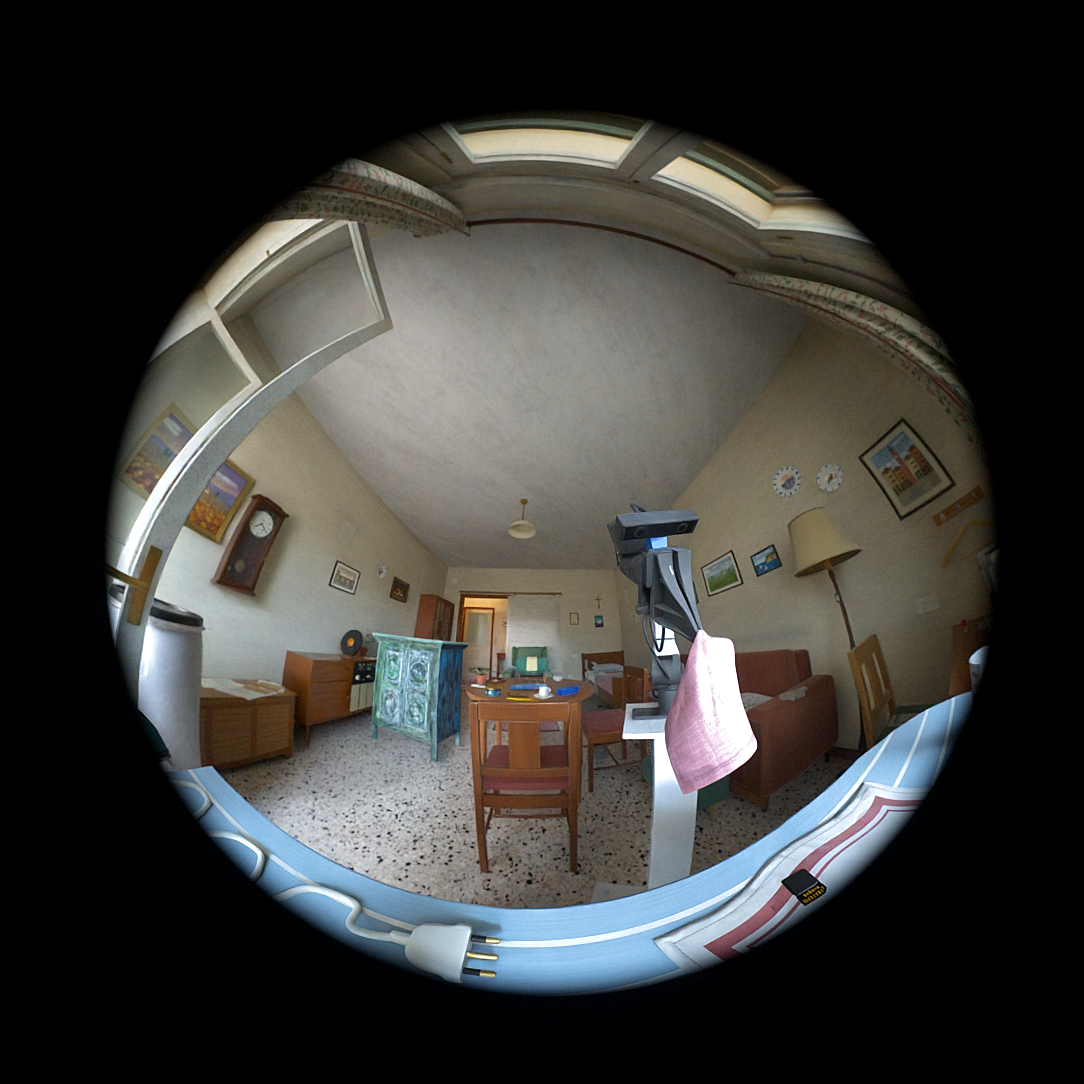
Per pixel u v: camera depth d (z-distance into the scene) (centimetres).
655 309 81.6
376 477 207.1
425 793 78.3
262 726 47.8
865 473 52.3
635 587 393.0
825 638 76.8
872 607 50.0
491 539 363.9
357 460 178.9
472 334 97.8
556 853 47.0
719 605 184.2
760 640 130.1
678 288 66.8
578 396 144.8
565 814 61.8
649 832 53.0
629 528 26.3
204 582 43.6
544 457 204.3
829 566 70.3
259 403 19.5
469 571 490.3
